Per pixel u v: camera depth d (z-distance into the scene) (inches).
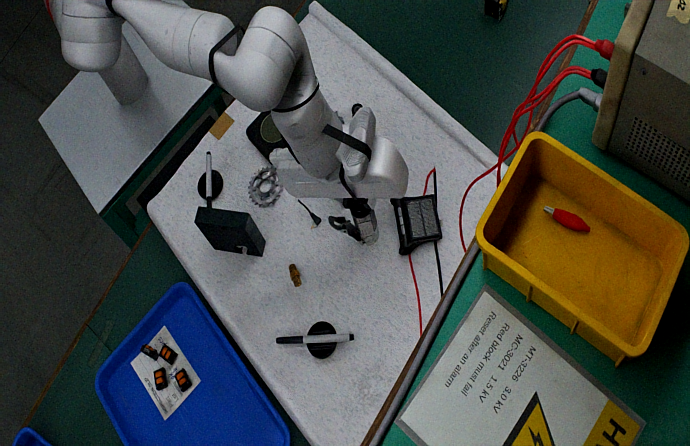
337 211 42.49
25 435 41.32
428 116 43.81
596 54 28.46
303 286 40.88
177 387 41.19
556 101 27.07
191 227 44.51
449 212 40.72
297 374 38.66
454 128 42.42
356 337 38.80
